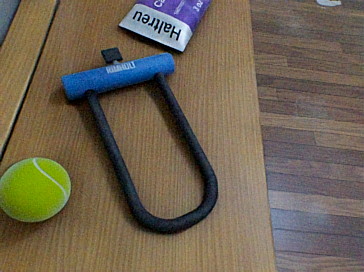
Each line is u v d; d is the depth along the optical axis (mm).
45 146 390
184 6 521
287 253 849
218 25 555
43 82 437
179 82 476
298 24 1346
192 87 475
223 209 386
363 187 991
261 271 357
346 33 1362
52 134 400
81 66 461
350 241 896
